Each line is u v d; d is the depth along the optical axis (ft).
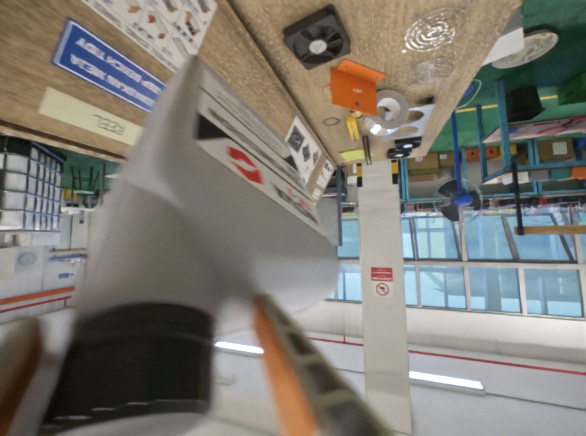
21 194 9.129
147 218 0.272
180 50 1.398
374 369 6.994
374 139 3.913
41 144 10.851
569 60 5.992
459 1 1.571
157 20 1.235
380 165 7.399
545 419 8.218
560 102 7.270
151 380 0.177
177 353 0.196
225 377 8.980
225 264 0.287
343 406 0.197
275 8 1.598
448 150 12.632
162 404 0.172
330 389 0.216
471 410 8.685
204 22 1.447
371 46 1.941
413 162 13.236
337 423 0.206
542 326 12.082
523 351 12.243
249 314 0.304
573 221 11.048
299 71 2.228
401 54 2.035
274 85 2.281
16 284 18.816
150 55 1.278
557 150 11.271
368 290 7.221
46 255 20.591
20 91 0.945
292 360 0.218
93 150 1.362
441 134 10.499
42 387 10.437
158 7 1.214
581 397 9.252
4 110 0.931
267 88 2.212
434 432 6.655
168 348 0.197
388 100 2.570
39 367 0.198
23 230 9.088
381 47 1.954
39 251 20.179
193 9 1.362
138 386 0.169
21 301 19.033
